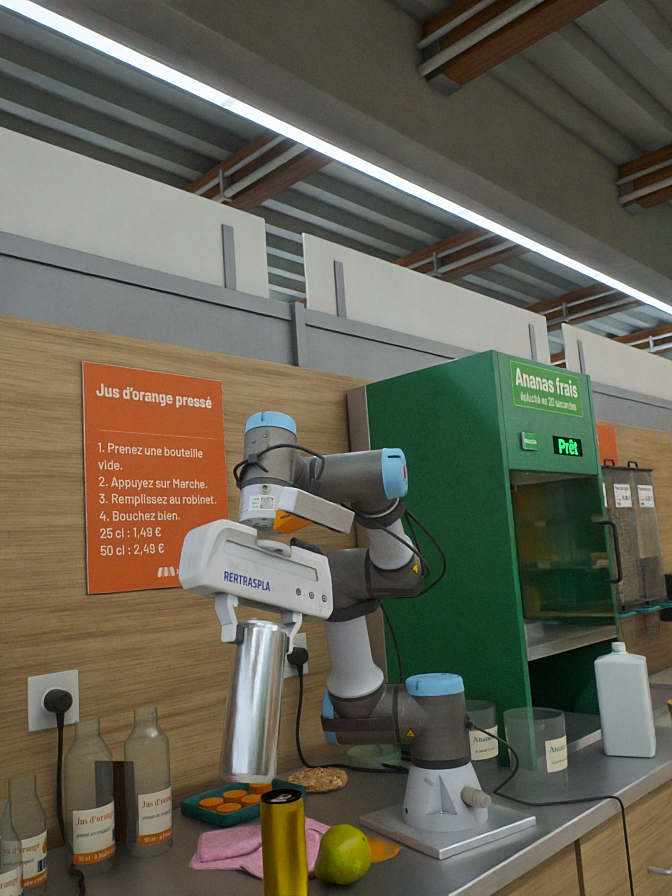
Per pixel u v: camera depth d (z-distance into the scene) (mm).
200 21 2622
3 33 3648
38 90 4093
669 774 1385
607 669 1470
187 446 1440
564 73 4255
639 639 2698
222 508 1477
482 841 1061
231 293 1670
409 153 3559
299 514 788
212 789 1377
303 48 2991
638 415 3164
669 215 5747
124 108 4139
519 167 4137
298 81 2968
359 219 5898
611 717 1459
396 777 1410
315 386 1716
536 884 1069
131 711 1287
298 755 1529
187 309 1587
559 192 4447
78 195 1462
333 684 1160
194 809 1252
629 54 4127
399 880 966
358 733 1156
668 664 2841
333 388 1758
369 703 1146
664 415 3367
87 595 1261
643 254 5252
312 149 4153
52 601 1218
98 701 1248
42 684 1186
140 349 1403
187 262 1626
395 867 1007
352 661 1137
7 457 1200
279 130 3030
